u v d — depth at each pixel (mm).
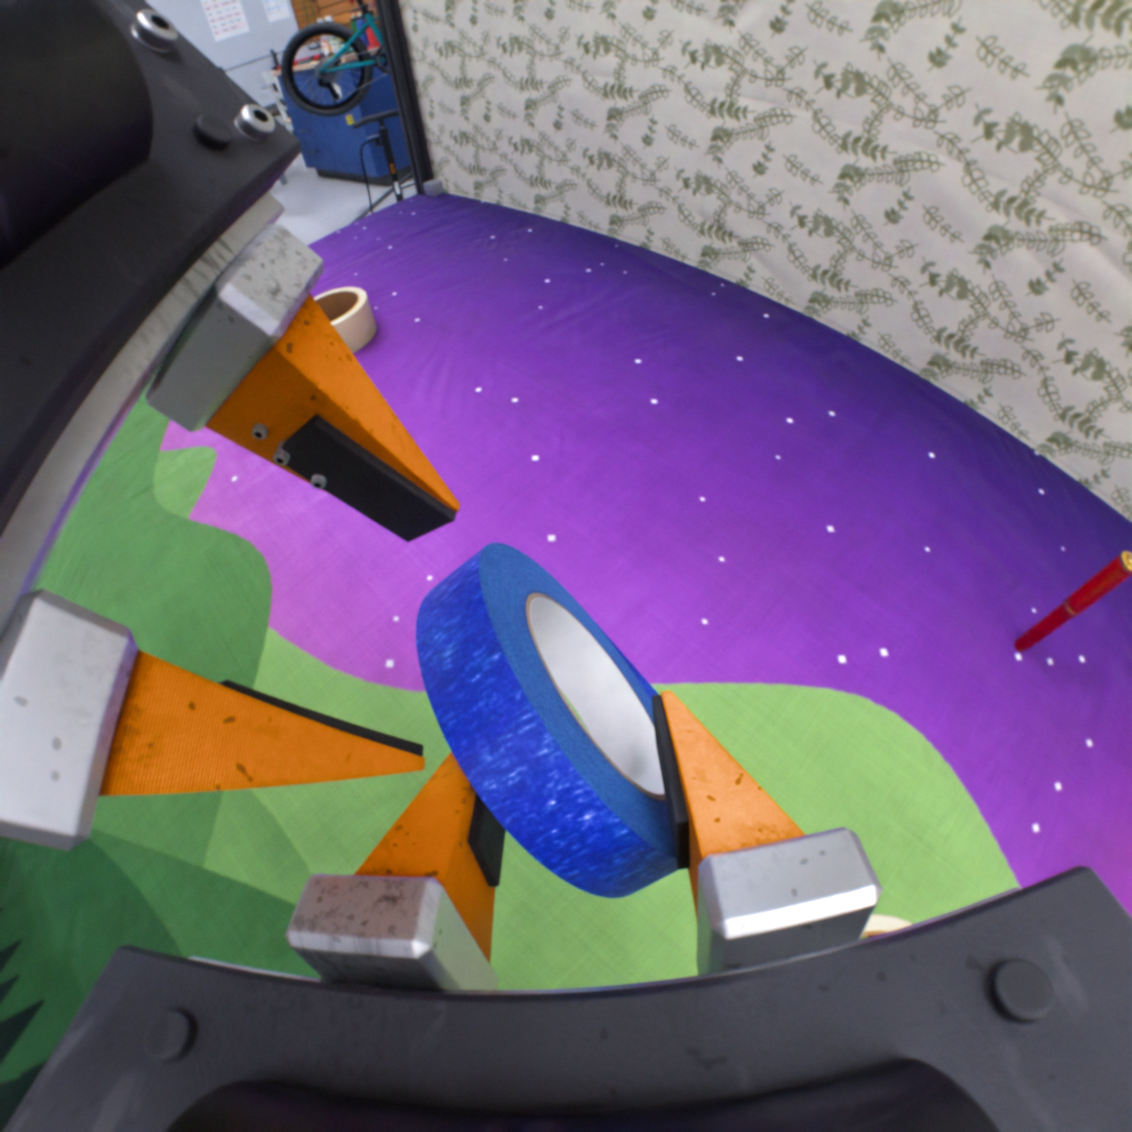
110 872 286
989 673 336
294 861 299
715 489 441
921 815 291
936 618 365
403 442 87
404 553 424
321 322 73
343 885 59
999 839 272
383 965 52
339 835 310
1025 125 271
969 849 273
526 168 711
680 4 382
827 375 519
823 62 347
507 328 584
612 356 544
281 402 73
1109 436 376
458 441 488
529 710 77
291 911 281
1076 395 383
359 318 562
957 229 378
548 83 562
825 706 338
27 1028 216
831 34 322
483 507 444
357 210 2662
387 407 84
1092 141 243
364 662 375
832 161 420
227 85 55
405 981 54
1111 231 273
